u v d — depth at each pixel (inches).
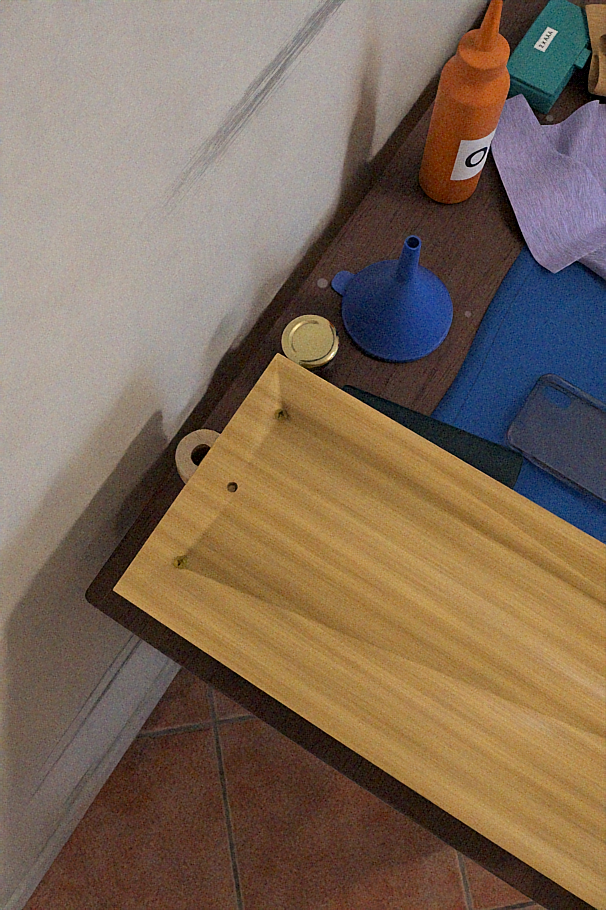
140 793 49.30
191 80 15.27
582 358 25.42
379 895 47.42
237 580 17.92
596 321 25.83
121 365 19.56
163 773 49.65
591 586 17.79
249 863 48.03
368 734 16.90
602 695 17.08
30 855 43.00
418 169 27.72
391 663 17.34
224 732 50.36
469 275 26.44
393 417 24.11
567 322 25.86
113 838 48.52
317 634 17.55
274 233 24.23
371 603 17.74
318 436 18.93
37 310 14.88
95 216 14.90
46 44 11.26
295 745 50.08
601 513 23.87
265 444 18.88
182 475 23.17
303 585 17.87
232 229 21.14
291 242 26.16
